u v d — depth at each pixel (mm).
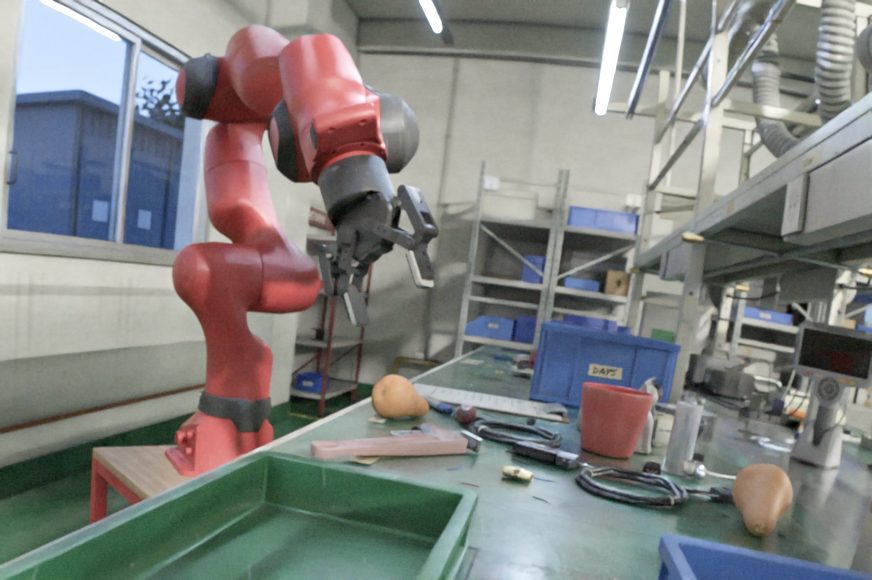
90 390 3414
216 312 1130
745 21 1752
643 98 5260
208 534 510
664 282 5519
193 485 481
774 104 1755
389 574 475
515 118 5701
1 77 2439
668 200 2879
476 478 790
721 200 1405
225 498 527
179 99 1125
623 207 5523
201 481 492
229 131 1168
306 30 4244
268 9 4278
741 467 1048
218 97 1107
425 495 542
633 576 533
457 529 446
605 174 5521
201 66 1080
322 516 577
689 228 1783
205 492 493
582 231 4643
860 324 4423
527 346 4948
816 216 798
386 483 552
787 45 4452
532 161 5728
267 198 1176
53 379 3135
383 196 713
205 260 1096
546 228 4747
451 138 5942
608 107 2858
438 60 5830
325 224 5978
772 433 1547
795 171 902
